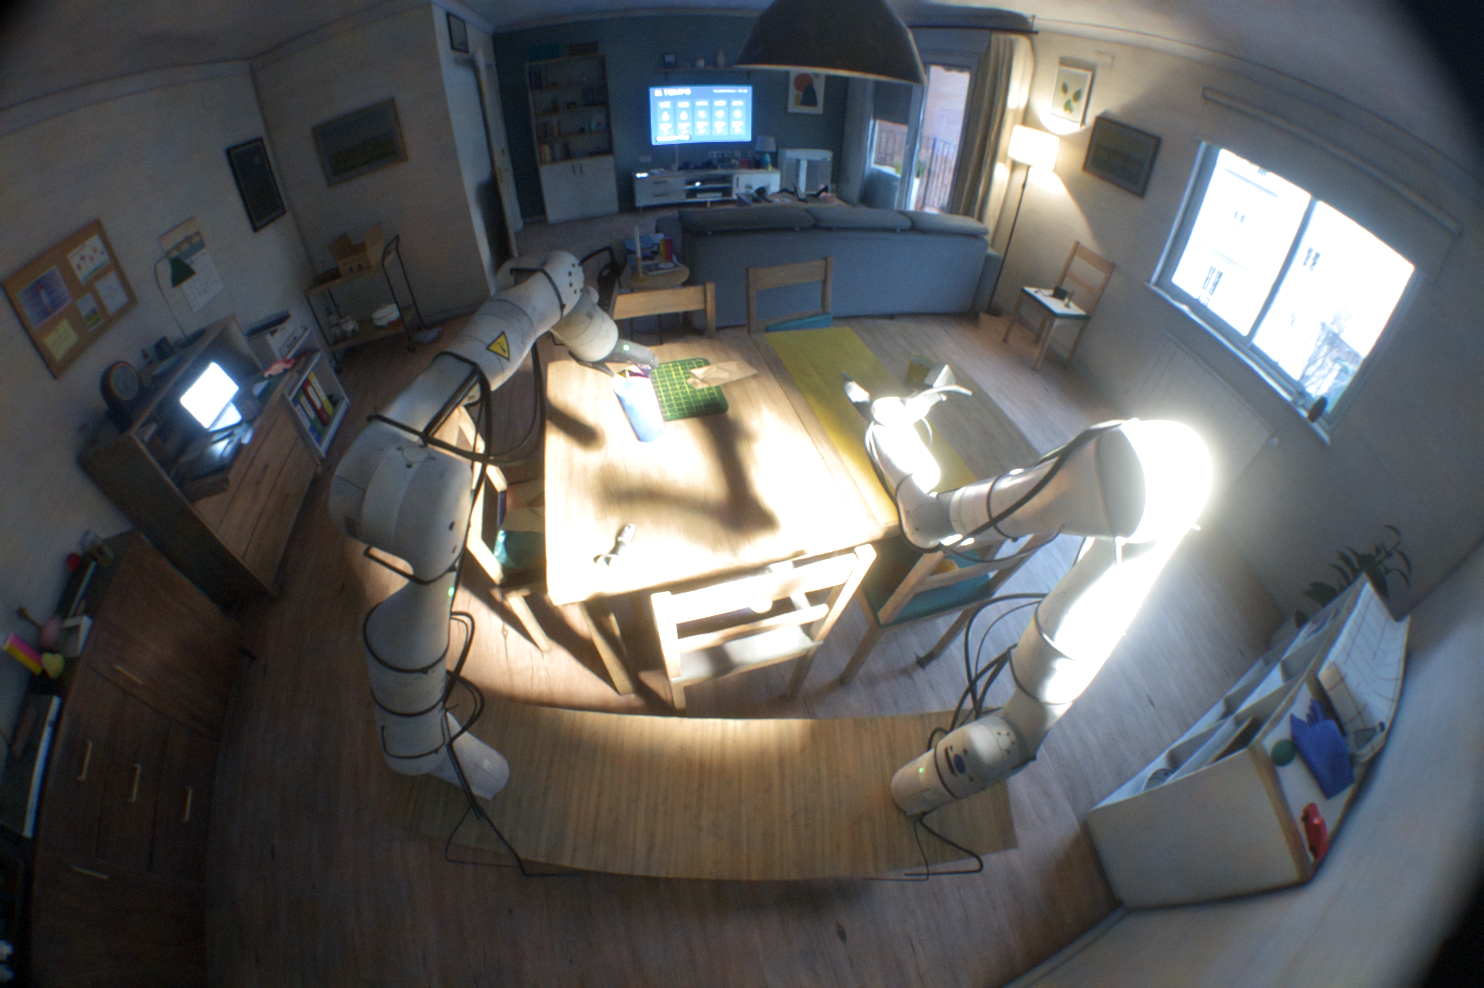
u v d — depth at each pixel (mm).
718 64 4183
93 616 712
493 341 412
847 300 3054
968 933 972
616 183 4931
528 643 1676
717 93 4480
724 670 1154
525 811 726
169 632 1034
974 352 3041
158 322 1306
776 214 2580
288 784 1210
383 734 501
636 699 1545
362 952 878
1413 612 643
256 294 2100
